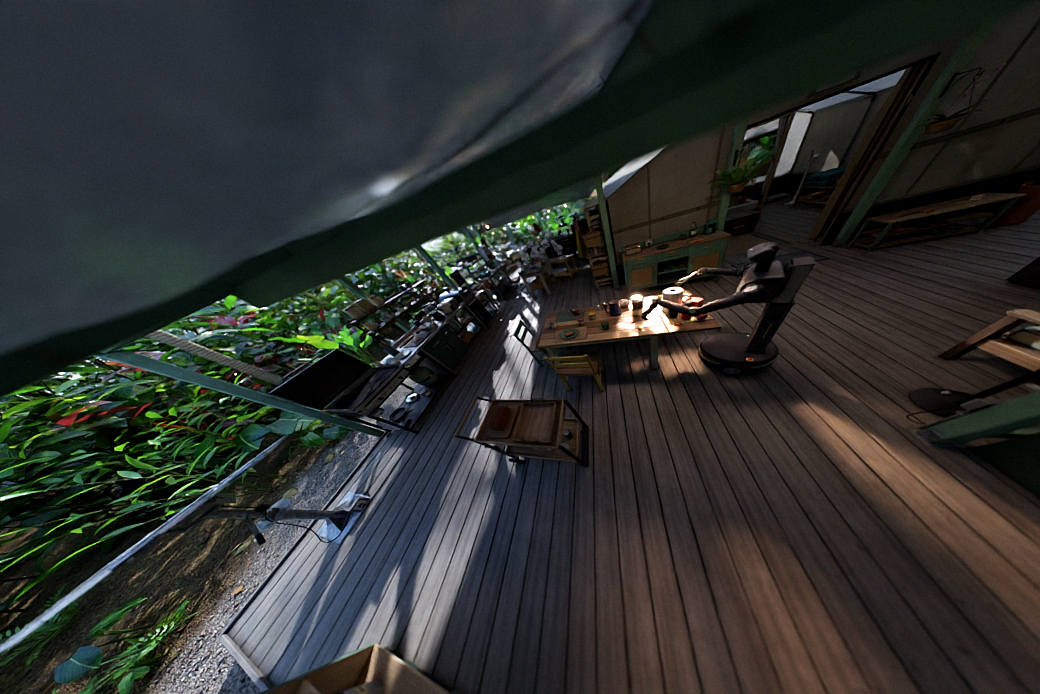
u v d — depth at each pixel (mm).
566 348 3029
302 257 793
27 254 159
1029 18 1684
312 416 2236
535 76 457
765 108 362
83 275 231
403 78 221
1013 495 1025
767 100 355
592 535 1384
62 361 689
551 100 751
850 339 1888
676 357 2336
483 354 3720
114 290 311
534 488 1721
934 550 976
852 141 3821
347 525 1962
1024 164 2275
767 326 1592
